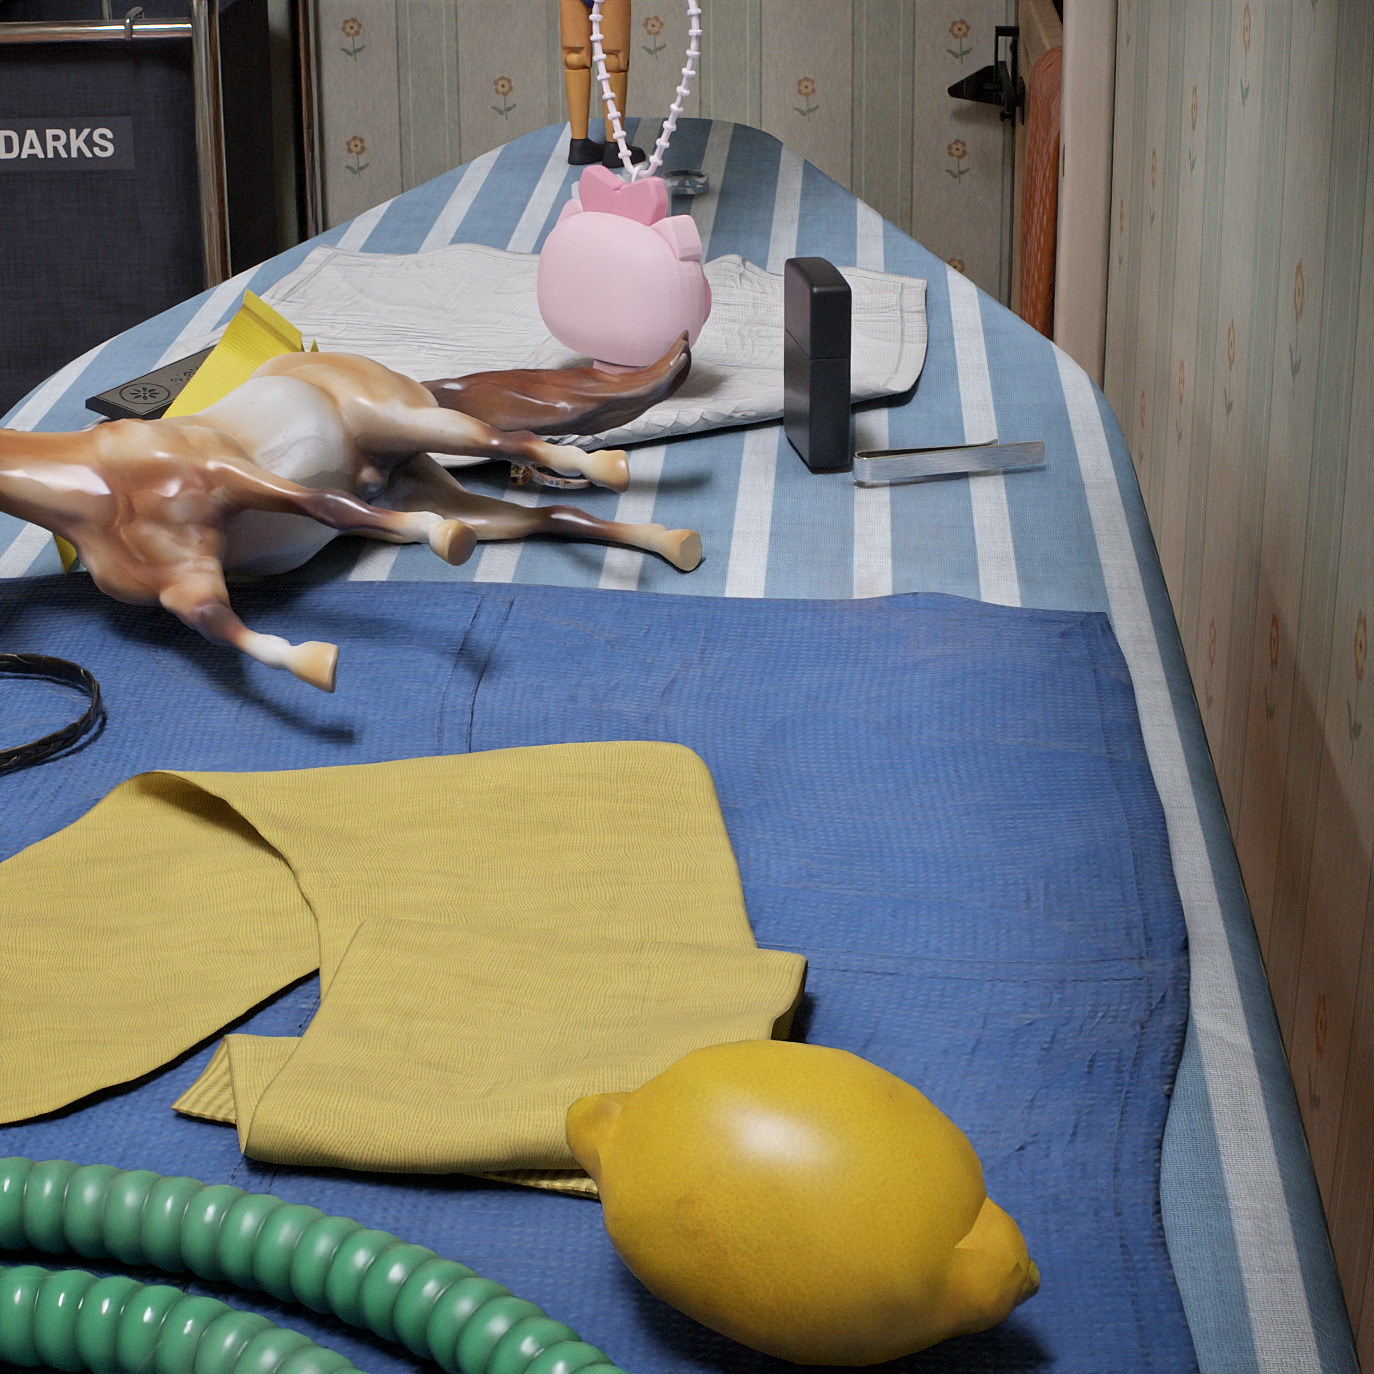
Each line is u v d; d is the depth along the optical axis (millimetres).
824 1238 412
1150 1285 454
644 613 733
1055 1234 469
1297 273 765
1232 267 900
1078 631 717
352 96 2407
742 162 1227
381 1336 437
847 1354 421
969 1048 527
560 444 844
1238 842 867
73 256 2087
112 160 2053
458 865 591
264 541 728
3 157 2059
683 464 846
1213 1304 449
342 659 709
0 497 708
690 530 763
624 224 881
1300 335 760
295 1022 541
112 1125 506
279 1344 413
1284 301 789
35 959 557
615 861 597
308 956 561
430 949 540
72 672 687
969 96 2246
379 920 551
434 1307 428
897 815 621
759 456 852
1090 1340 440
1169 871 591
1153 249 1143
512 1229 474
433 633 724
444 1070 501
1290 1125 504
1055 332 1360
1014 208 2318
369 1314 435
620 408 798
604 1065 490
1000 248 2406
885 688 679
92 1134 503
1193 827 613
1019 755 649
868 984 551
